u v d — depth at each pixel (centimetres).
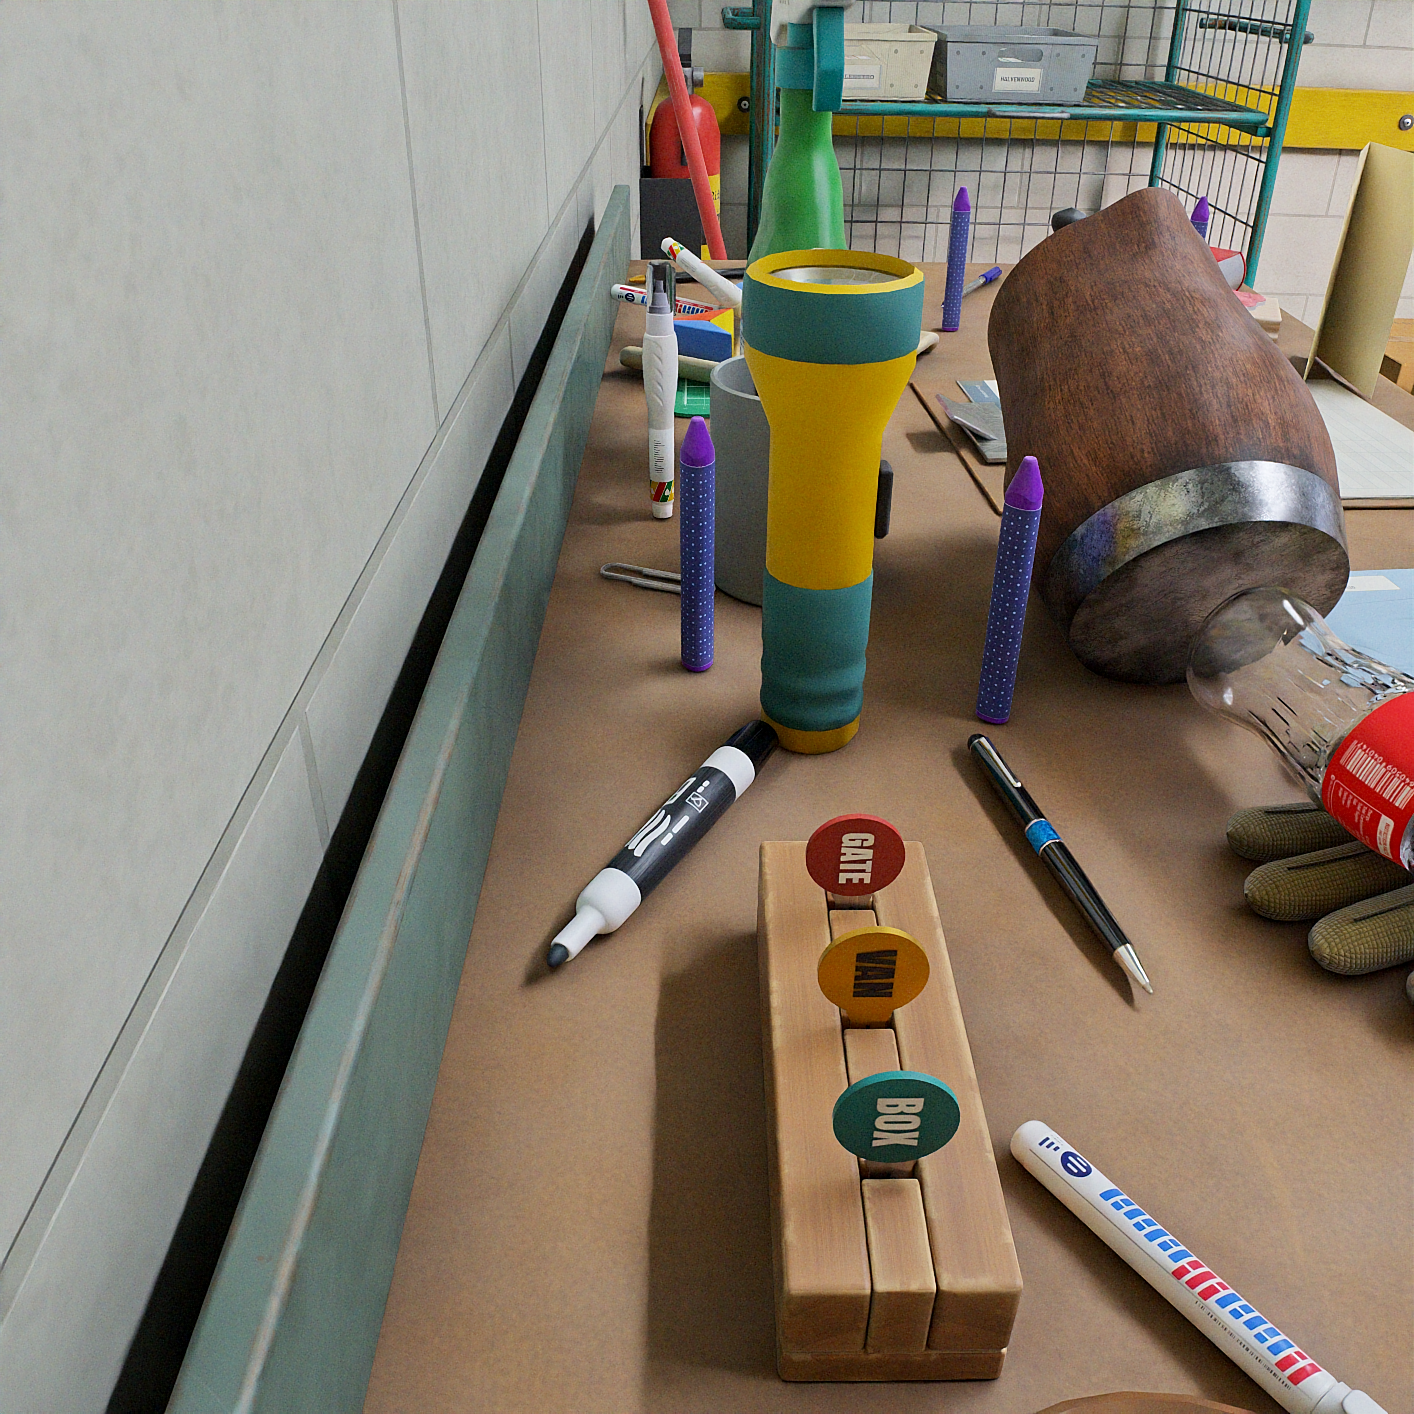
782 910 35.1
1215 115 234.0
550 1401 26.7
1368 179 87.2
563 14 91.6
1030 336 52.3
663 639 55.8
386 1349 27.6
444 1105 33.6
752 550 57.1
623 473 72.8
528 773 46.9
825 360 38.9
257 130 29.3
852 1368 26.7
